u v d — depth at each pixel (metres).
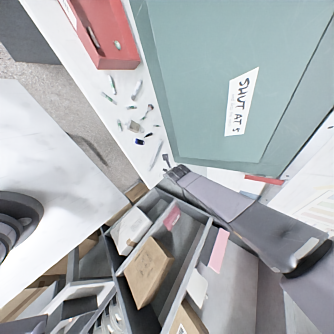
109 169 1.210
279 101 0.233
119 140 0.369
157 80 0.386
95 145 1.033
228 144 0.377
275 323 0.366
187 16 0.236
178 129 0.486
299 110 0.221
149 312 0.557
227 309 0.529
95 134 1.009
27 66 0.636
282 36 0.181
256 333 0.446
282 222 0.077
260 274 0.566
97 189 0.351
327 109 0.199
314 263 0.058
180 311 0.437
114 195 0.409
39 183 0.243
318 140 0.230
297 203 0.379
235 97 0.277
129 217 0.957
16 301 0.589
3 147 0.195
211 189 0.135
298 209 0.390
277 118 0.253
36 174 0.235
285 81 0.210
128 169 1.420
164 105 0.442
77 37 0.232
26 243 0.251
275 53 0.197
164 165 0.631
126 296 0.523
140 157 0.466
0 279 0.234
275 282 0.433
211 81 0.287
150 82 0.407
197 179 0.165
